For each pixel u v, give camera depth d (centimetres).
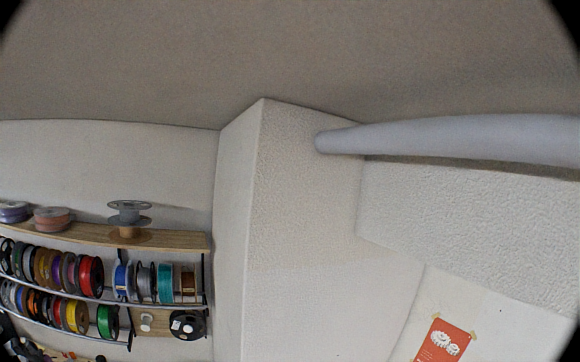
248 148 50.9
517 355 30.0
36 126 59.2
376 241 51.7
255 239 48.1
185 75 34.1
